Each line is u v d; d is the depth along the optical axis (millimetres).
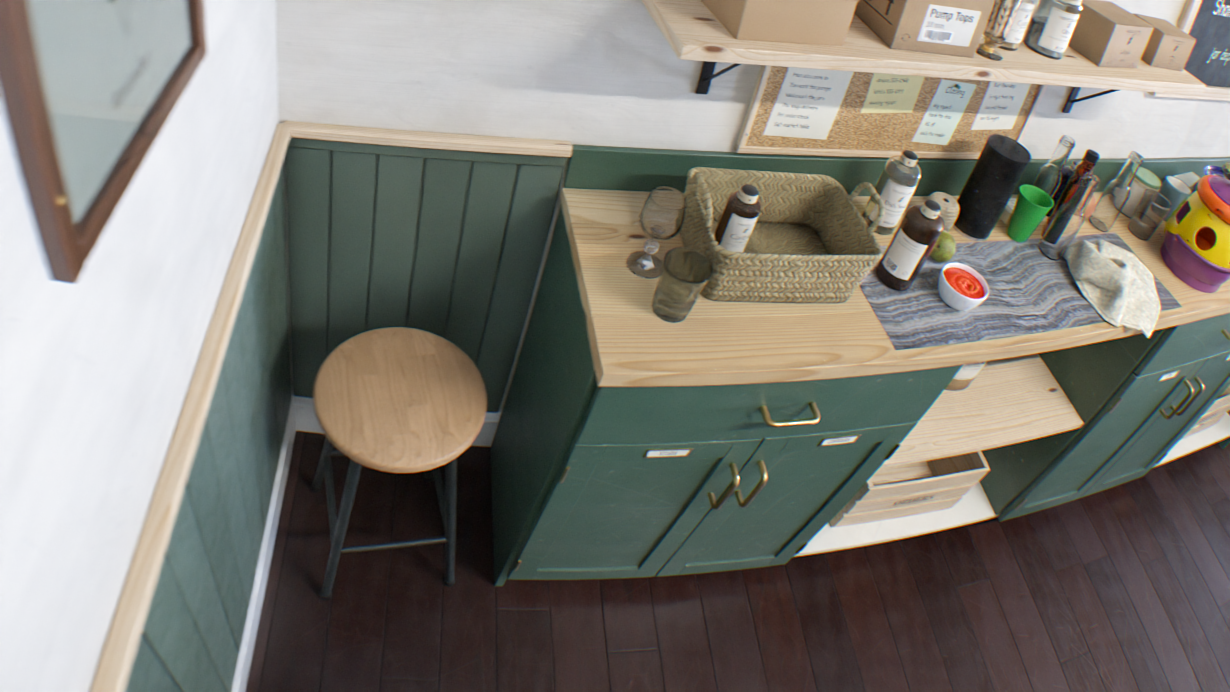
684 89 1186
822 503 1089
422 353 1263
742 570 1297
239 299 920
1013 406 1082
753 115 1175
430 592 1336
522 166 1284
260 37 1097
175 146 705
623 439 992
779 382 905
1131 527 1028
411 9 1180
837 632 1095
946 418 1103
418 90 1248
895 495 1184
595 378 954
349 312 1513
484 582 1353
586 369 986
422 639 1233
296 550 1434
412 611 1295
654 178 1258
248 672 1152
